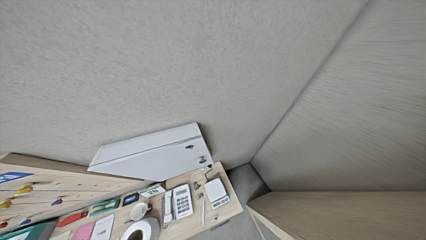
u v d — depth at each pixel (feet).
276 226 1.371
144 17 0.495
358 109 1.076
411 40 0.719
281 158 2.626
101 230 2.002
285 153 2.409
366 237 0.717
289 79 1.205
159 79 0.734
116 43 0.530
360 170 1.262
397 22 0.737
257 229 3.453
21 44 0.441
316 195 1.809
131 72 0.647
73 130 0.818
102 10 0.442
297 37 0.832
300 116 1.699
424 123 0.792
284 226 1.281
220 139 1.875
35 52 0.469
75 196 1.520
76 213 2.243
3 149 0.754
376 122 1.002
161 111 0.957
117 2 0.439
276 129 2.364
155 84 0.752
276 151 2.704
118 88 0.693
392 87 0.853
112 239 1.908
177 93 0.867
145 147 0.977
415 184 0.939
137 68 0.642
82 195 1.572
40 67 0.509
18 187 0.977
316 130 1.553
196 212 2.135
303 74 1.219
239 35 0.685
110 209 2.156
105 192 1.780
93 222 2.099
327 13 0.763
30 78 0.526
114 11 0.454
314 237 0.908
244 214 3.764
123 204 2.279
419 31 0.686
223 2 0.543
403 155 0.936
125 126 0.954
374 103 0.968
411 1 0.673
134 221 2.084
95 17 0.450
